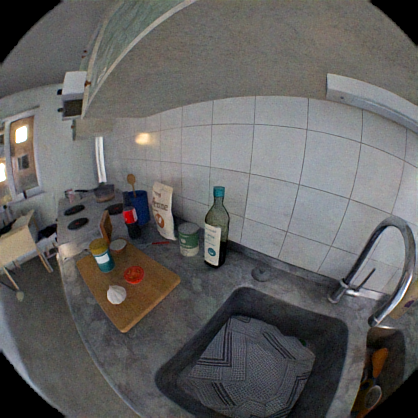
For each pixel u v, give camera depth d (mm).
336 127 250
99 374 334
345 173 274
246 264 493
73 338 495
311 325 303
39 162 1032
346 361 118
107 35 178
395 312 137
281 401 119
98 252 334
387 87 62
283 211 410
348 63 77
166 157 633
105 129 904
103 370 113
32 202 999
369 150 213
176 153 588
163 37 96
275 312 373
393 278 202
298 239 404
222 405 141
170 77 232
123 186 1054
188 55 152
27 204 922
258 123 367
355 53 50
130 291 328
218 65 188
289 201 390
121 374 125
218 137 455
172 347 222
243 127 397
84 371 284
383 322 152
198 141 506
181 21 70
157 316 292
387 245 222
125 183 1010
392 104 73
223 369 248
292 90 248
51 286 826
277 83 232
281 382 187
